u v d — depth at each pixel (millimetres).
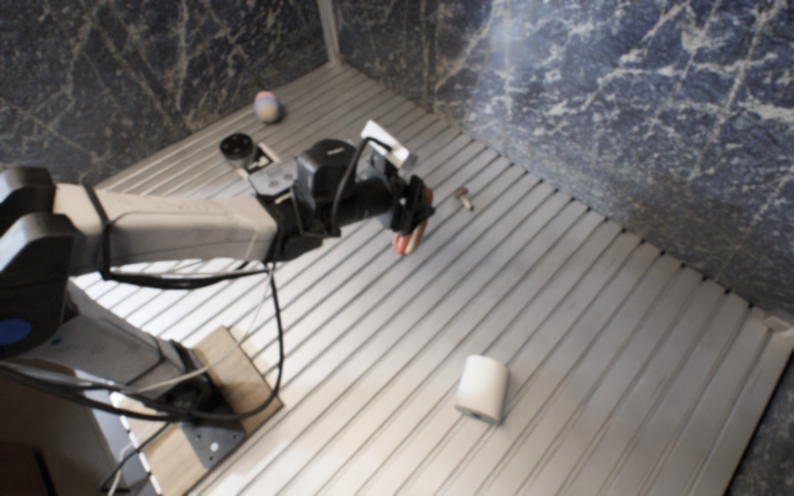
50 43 712
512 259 766
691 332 655
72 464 1204
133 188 909
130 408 605
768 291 646
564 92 698
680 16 509
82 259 292
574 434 575
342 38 1105
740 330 655
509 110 817
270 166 898
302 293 735
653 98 594
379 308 704
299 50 1087
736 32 478
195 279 370
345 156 442
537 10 643
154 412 600
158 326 701
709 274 707
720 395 597
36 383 305
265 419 589
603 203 784
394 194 517
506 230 792
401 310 713
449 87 907
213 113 1018
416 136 968
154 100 896
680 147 609
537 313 686
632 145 665
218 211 380
